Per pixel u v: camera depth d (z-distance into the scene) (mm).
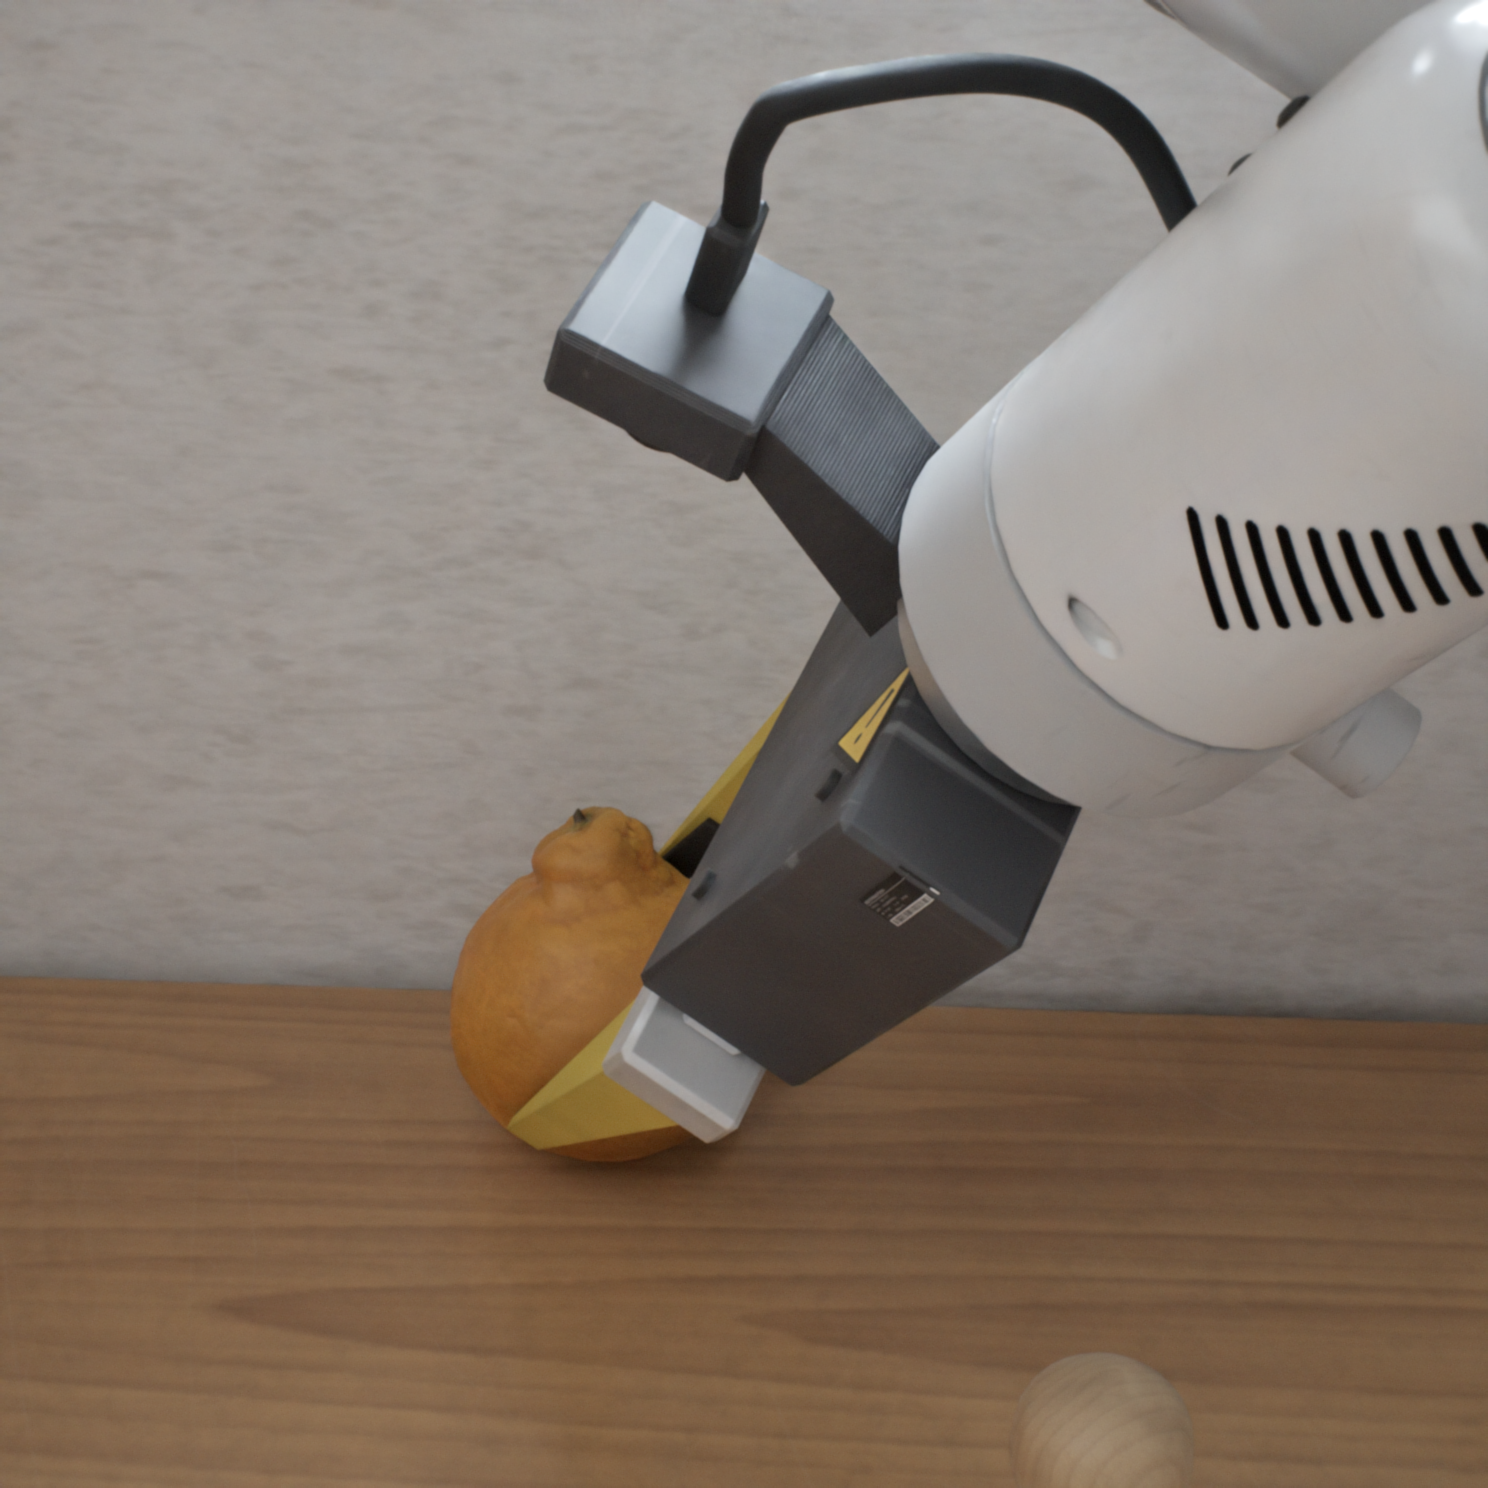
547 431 631
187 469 640
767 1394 570
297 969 712
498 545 646
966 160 593
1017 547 416
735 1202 623
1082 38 578
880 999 475
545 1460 554
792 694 544
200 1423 563
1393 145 346
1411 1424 563
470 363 623
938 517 436
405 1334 585
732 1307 593
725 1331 586
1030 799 460
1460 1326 588
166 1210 620
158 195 606
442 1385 572
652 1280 600
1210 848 679
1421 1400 569
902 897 448
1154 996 702
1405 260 344
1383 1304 594
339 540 648
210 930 707
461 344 621
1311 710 413
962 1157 637
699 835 628
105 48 590
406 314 618
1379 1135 644
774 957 479
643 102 590
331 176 602
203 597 657
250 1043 674
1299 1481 549
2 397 633
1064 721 425
